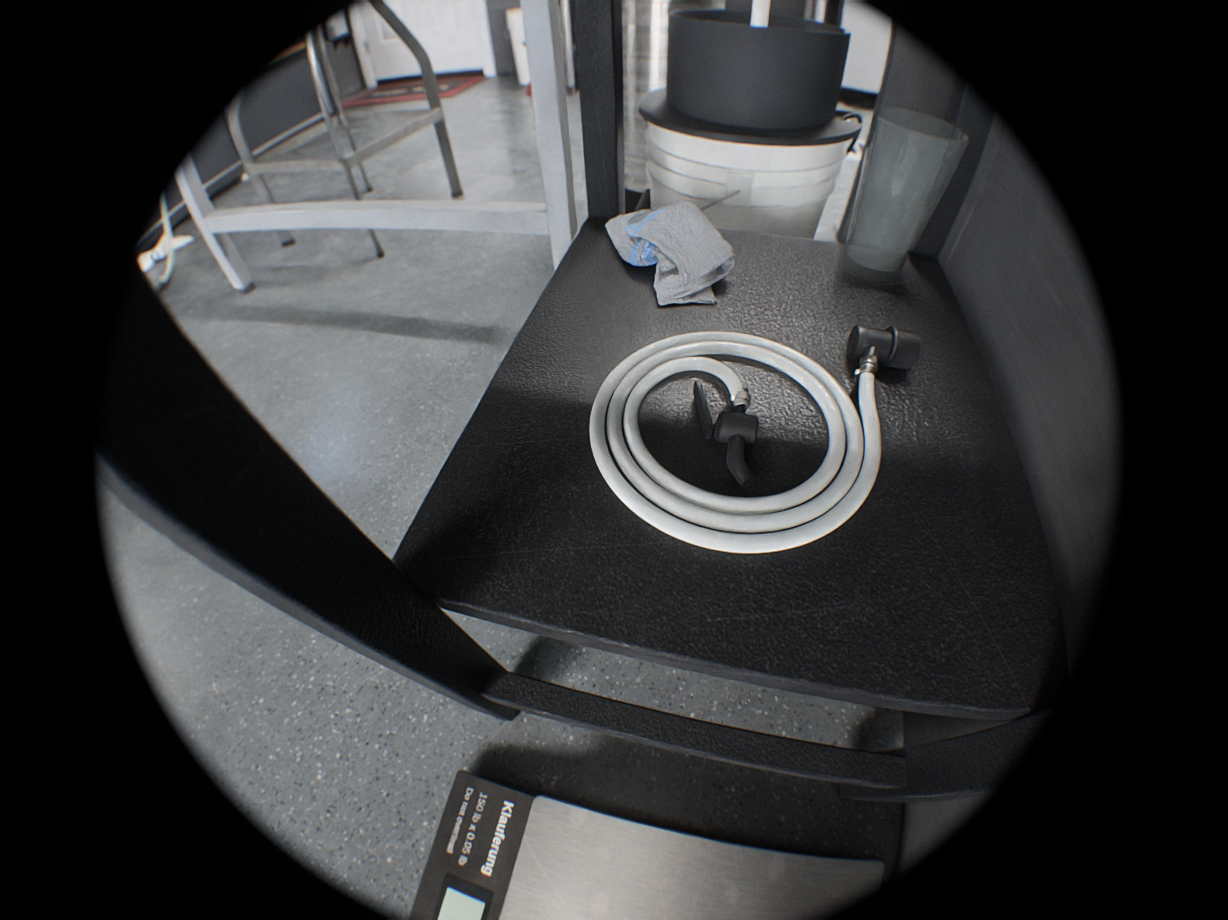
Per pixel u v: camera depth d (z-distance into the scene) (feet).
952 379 1.152
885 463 0.992
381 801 1.382
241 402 0.399
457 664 0.983
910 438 1.033
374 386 2.645
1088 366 0.900
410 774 1.440
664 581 0.846
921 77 1.959
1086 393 0.904
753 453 1.023
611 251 1.594
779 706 1.545
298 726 1.525
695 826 1.331
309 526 0.509
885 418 1.074
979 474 0.962
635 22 2.223
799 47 1.466
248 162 3.264
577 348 1.270
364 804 1.373
